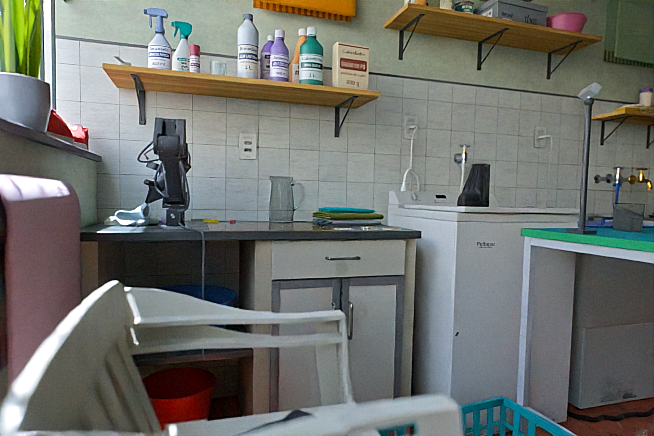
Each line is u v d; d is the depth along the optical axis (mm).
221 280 2011
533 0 2437
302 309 1544
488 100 2389
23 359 769
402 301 1657
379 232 1589
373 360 1641
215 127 1961
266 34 2004
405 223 1993
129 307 945
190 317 960
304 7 1942
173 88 1818
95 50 1797
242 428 892
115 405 675
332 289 1574
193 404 1538
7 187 733
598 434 1790
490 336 1682
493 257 1663
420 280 1858
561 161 2568
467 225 1619
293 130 2070
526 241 1552
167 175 1374
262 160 2034
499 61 2394
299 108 2072
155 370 1947
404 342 1694
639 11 2534
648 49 2577
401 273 1649
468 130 2362
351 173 2172
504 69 2408
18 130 966
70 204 1067
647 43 2572
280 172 2063
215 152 1967
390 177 2238
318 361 1044
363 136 2179
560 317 1782
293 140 2073
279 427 514
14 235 723
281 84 1740
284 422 824
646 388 2081
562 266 1769
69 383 528
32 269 812
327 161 2130
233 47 1963
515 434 1402
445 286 1673
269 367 1536
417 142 2273
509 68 2417
